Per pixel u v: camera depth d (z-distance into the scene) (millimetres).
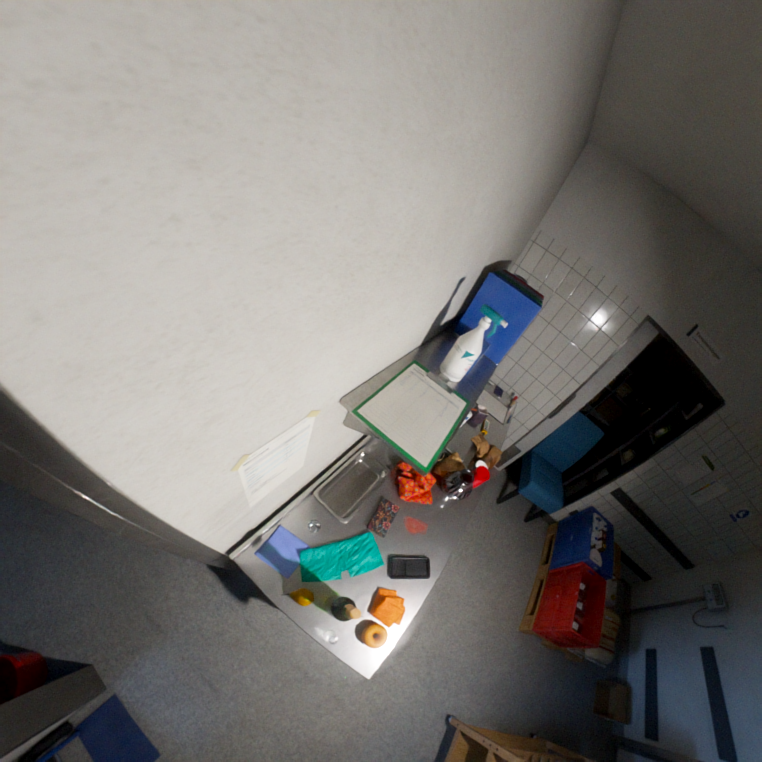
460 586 1618
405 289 501
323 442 768
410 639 1261
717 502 1054
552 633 1202
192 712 583
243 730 609
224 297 201
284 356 339
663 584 1455
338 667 1027
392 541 948
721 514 1038
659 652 1003
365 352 563
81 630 584
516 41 157
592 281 1277
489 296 920
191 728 525
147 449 217
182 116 77
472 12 106
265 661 929
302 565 773
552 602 1401
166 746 420
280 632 1083
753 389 751
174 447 255
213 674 769
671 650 933
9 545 589
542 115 352
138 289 129
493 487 2395
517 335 921
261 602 1171
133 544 1044
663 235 867
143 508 247
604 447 3125
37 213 52
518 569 1828
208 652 844
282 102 109
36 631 450
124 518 220
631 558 1742
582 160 951
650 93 340
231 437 351
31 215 51
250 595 1175
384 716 853
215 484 391
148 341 160
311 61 95
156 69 51
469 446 1316
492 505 2240
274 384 362
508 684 1090
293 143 142
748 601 677
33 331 77
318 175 182
